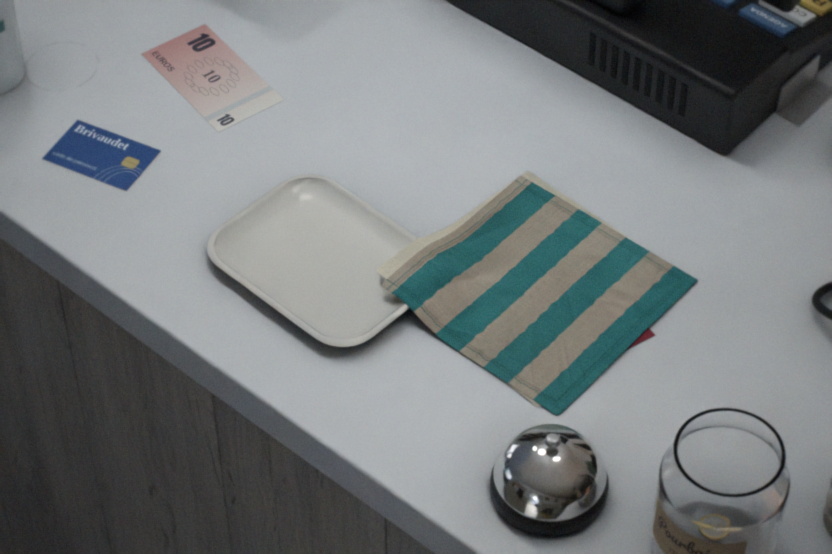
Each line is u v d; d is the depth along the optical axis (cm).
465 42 180.5
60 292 175.2
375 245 163.0
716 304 159.3
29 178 169.1
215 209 166.5
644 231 164.7
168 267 162.2
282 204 166.0
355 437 150.5
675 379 154.2
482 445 150.0
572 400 152.7
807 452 149.3
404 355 155.9
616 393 153.3
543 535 144.4
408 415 151.9
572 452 143.4
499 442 150.1
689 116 170.5
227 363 155.4
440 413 152.0
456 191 167.9
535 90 176.2
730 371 154.7
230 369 155.0
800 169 169.6
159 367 169.8
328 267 161.4
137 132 172.8
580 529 144.8
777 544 143.7
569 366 154.8
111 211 166.4
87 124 173.4
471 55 179.4
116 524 198.0
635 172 169.4
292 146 171.5
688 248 163.4
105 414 183.8
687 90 168.8
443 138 172.1
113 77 177.6
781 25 173.4
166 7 184.1
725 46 169.6
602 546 143.7
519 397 153.0
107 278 161.4
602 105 174.9
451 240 163.1
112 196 167.6
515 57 179.2
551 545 143.8
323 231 164.1
